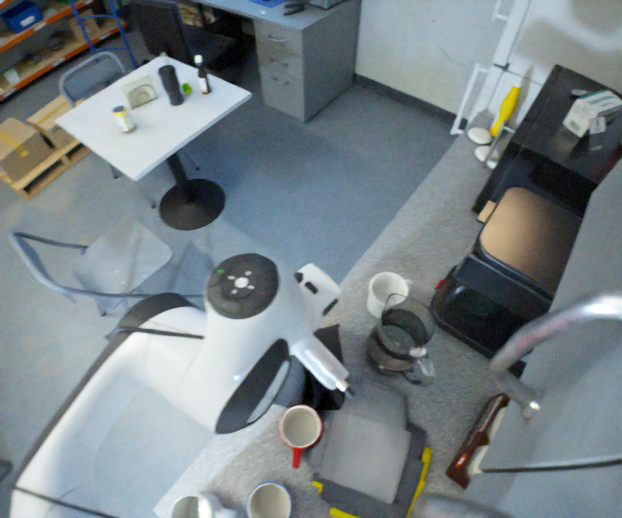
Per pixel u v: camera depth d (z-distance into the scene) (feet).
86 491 0.919
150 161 4.683
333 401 2.453
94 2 11.504
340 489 2.187
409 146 8.302
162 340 1.116
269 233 7.010
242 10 7.212
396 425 2.332
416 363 2.683
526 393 0.686
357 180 7.737
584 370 0.586
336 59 8.250
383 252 3.215
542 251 1.928
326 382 1.553
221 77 9.962
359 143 8.369
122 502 4.576
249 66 10.247
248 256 1.100
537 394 0.688
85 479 0.953
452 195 3.569
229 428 1.063
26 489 0.794
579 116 2.578
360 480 2.168
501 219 2.049
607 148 2.596
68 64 10.860
